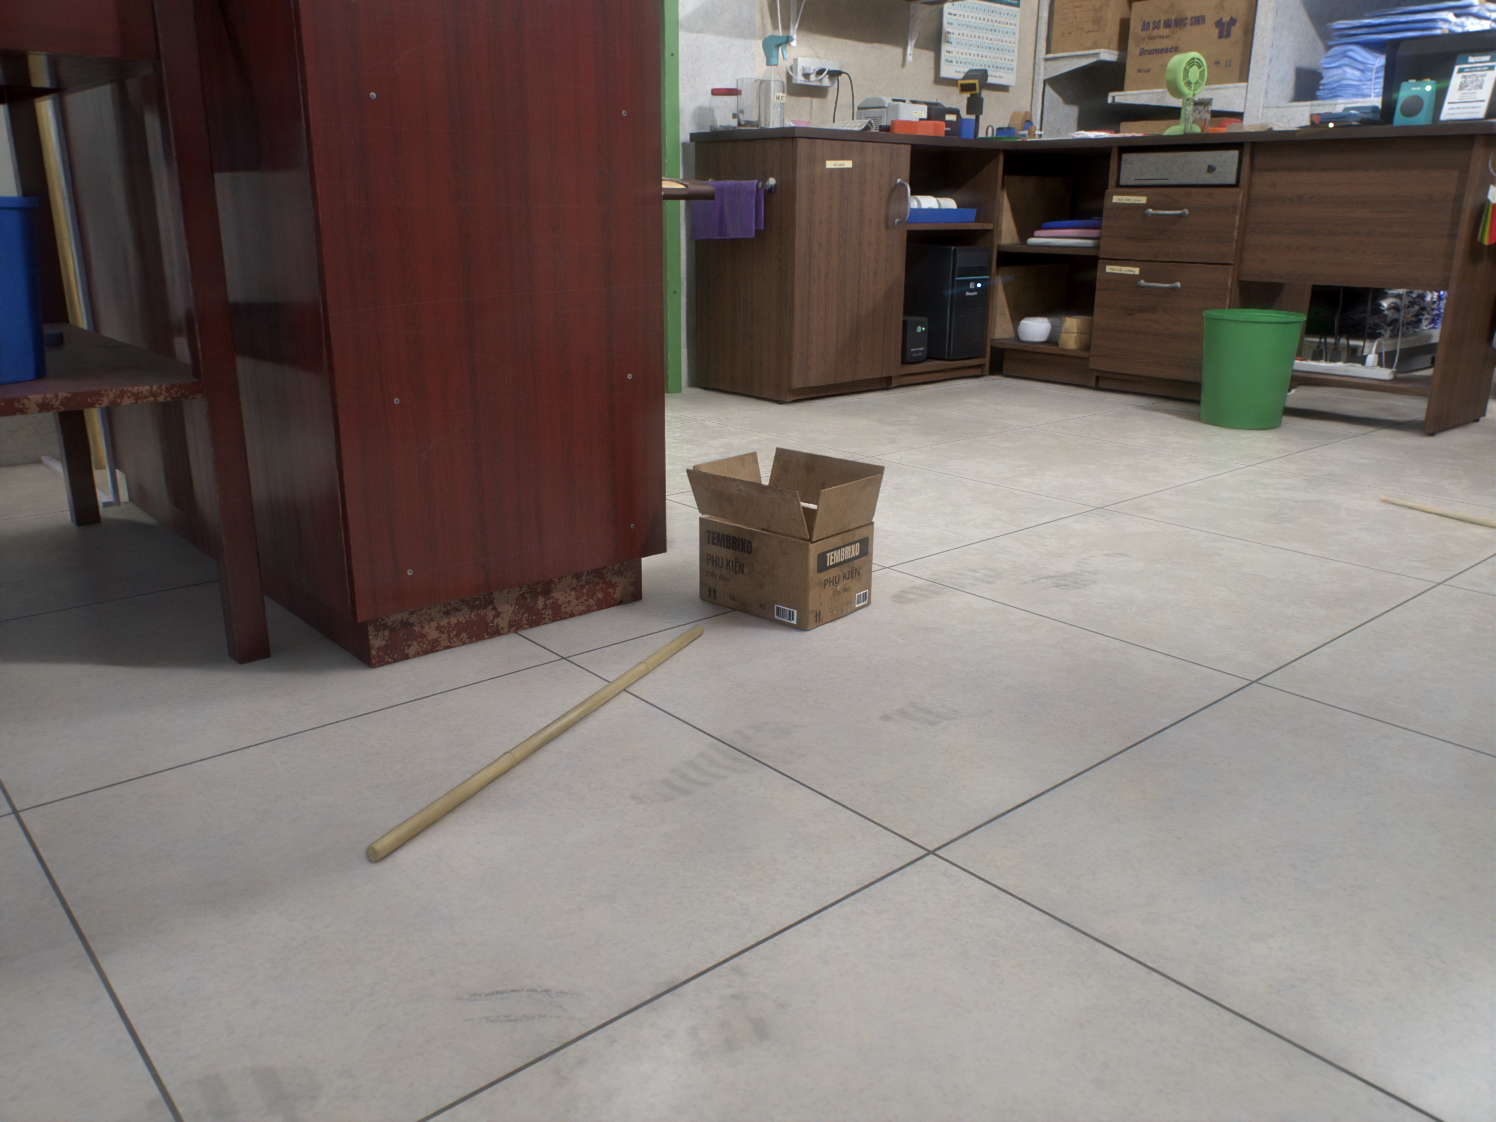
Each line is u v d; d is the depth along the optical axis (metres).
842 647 1.507
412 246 1.316
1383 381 3.052
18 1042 0.788
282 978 0.855
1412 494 2.350
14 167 1.871
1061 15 4.309
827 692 1.367
